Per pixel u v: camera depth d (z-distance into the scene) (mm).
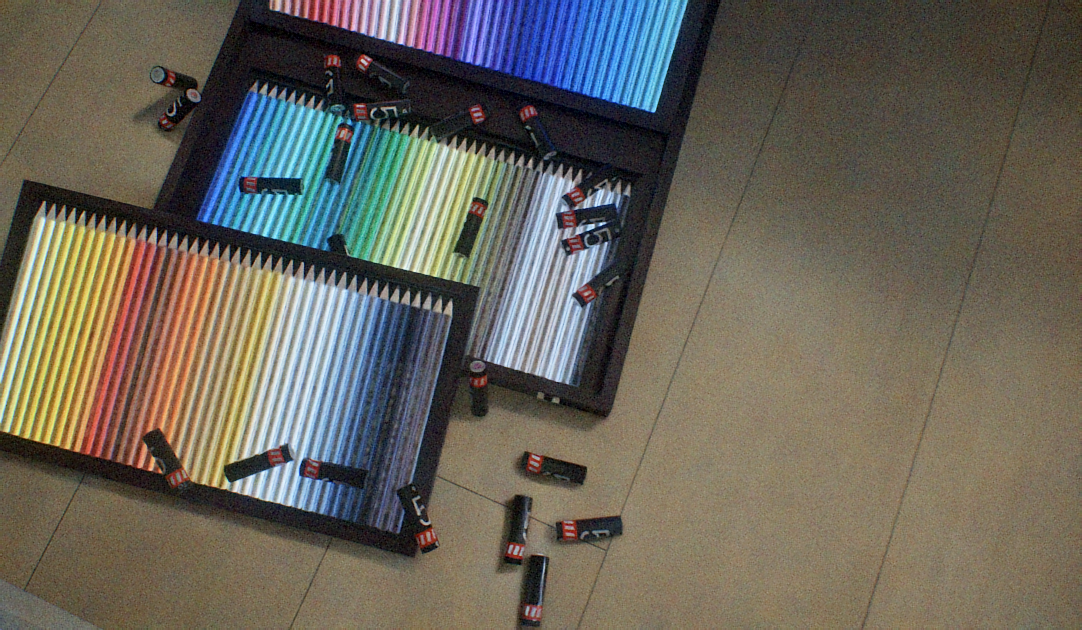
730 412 700
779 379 707
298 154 738
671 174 721
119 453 670
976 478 689
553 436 693
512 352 699
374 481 660
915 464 691
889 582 668
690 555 672
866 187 750
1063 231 742
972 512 682
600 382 691
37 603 641
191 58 774
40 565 664
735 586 667
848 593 666
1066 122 768
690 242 736
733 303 723
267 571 665
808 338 716
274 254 685
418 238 721
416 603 661
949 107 770
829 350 714
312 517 659
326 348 670
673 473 687
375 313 672
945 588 668
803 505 682
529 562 669
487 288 716
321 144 744
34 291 685
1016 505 684
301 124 745
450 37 733
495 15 718
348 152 732
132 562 666
